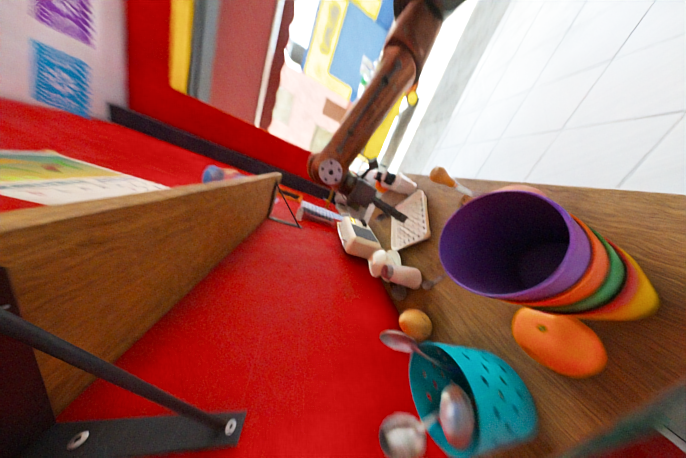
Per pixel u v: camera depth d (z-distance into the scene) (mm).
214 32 1409
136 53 1108
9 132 519
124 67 1118
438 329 345
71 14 701
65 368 137
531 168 973
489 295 104
